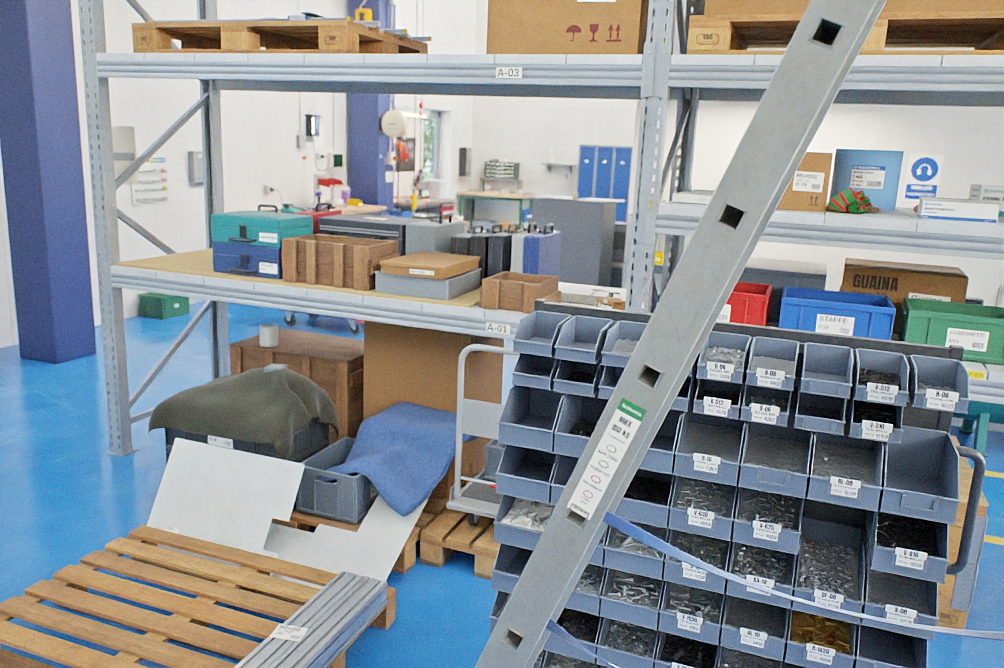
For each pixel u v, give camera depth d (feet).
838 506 6.599
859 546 6.494
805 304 10.212
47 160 19.070
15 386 18.200
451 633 9.761
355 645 9.453
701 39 9.895
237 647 8.634
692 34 9.921
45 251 19.362
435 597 10.515
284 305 12.703
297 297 12.571
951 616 10.166
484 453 14.276
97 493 13.078
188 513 11.360
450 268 11.866
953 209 9.534
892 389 5.728
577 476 3.876
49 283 19.537
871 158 10.713
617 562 6.530
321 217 13.962
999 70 8.717
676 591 6.858
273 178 31.005
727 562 6.252
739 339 6.577
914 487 6.114
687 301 3.551
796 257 18.792
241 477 11.295
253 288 12.835
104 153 13.463
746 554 6.638
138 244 25.160
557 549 3.981
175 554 10.467
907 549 5.686
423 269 11.735
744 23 9.852
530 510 7.187
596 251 22.280
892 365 6.203
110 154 13.579
